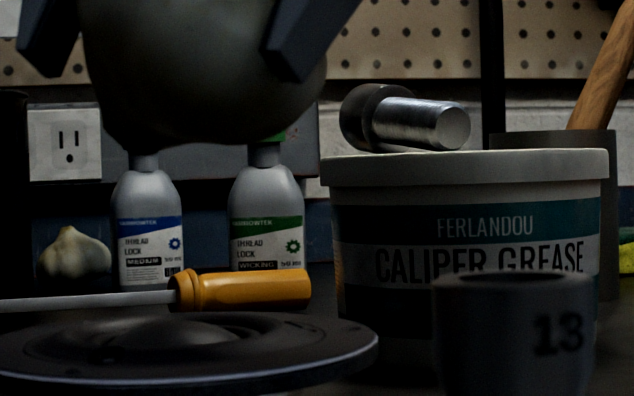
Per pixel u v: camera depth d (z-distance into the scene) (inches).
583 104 20.99
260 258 21.66
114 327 8.48
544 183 13.66
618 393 12.06
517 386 5.61
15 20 28.85
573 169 13.74
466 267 13.59
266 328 8.22
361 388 13.08
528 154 13.42
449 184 13.54
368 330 8.12
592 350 5.85
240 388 6.56
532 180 13.44
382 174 13.81
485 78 29.21
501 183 13.50
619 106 34.55
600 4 33.41
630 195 33.60
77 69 29.36
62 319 20.29
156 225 23.63
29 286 21.67
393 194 13.89
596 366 13.76
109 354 7.20
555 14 33.00
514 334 5.60
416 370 14.06
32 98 29.82
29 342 7.97
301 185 31.89
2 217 20.76
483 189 13.49
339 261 15.05
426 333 13.81
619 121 34.56
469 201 13.52
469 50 32.29
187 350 7.08
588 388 12.44
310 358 6.99
